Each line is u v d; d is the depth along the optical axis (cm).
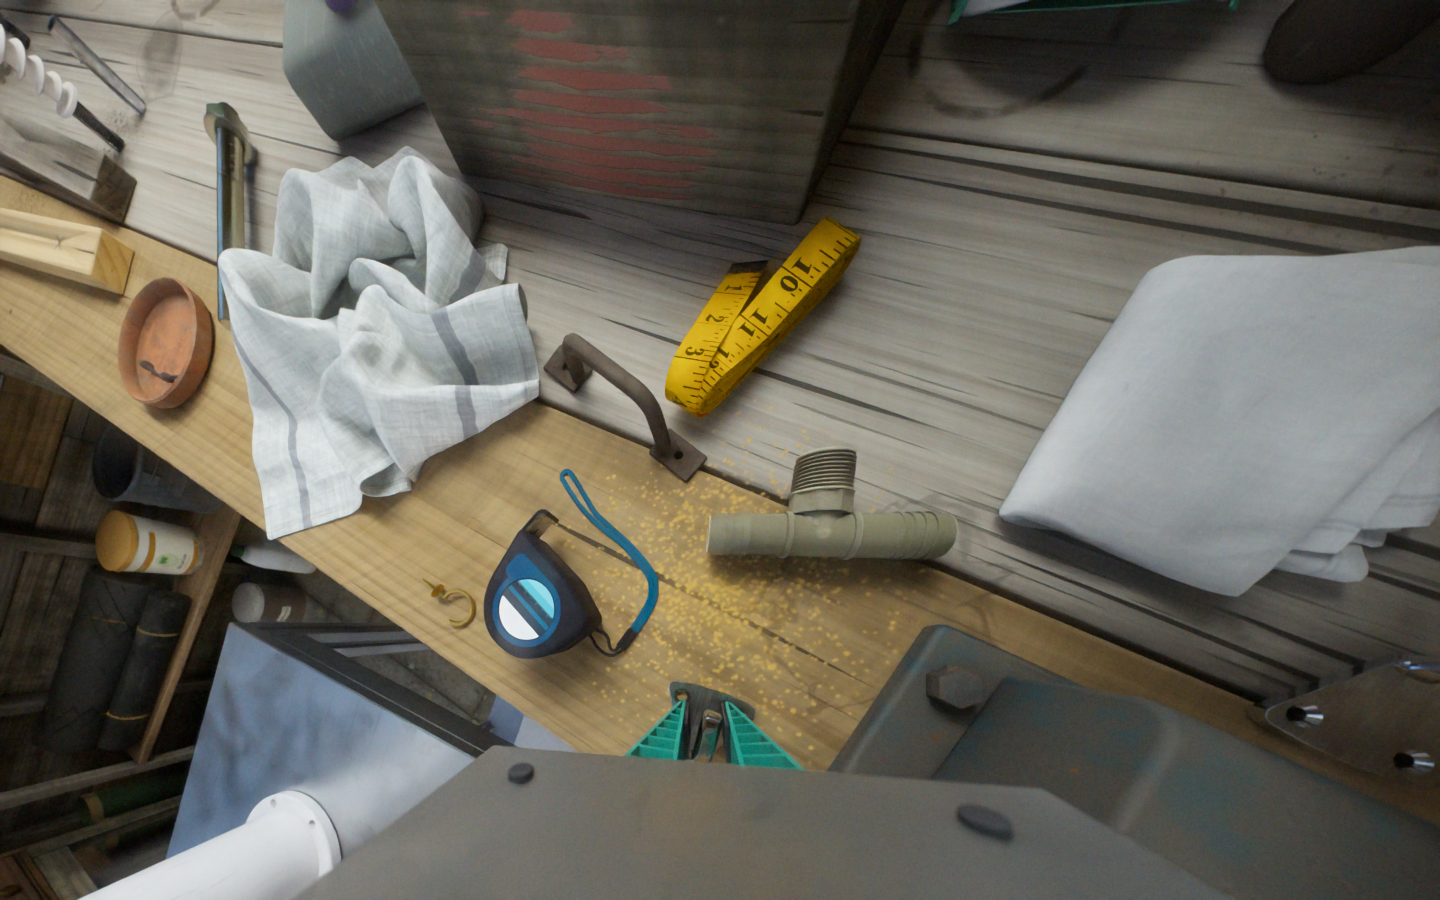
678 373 17.1
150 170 33.3
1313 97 13.2
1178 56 14.3
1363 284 11.1
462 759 28.8
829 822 5.8
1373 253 11.9
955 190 16.2
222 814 36.7
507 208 22.6
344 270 23.1
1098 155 15.0
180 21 32.5
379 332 20.8
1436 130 12.4
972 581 16.2
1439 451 11.5
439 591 22.7
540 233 21.9
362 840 31.6
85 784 104.5
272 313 21.6
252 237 29.2
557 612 17.3
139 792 130.3
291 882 29.4
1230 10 13.4
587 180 20.3
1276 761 8.7
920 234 16.5
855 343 17.2
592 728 20.4
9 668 100.5
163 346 31.5
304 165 27.7
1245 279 12.0
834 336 17.4
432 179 18.5
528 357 21.6
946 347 16.2
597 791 7.2
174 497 94.1
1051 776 10.8
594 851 5.5
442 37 17.1
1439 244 12.3
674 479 19.4
